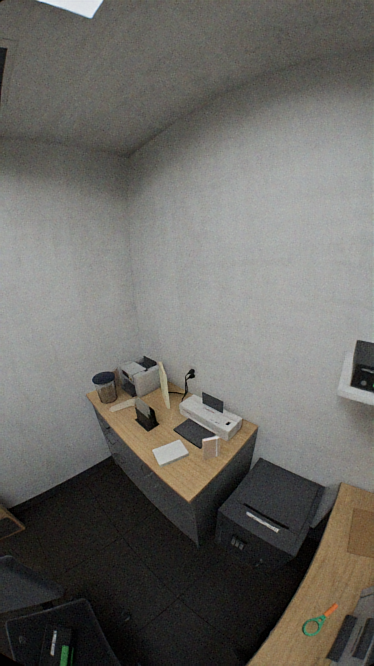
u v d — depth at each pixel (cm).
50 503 110.7
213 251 97.3
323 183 55.2
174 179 100.9
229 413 104.2
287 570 69.0
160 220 117.4
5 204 76.1
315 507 69.6
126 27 22.8
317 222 61.7
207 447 81.4
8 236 83.0
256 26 23.5
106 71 41.9
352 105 35.4
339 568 34.0
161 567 78.1
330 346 70.1
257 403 101.5
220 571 75.3
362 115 35.1
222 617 46.0
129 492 135.5
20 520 87.1
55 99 48.9
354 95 32.8
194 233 102.3
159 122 85.9
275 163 63.9
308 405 81.4
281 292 79.4
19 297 95.8
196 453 87.9
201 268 105.4
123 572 71.6
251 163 70.3
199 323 116.5
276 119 55.6
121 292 150.2
